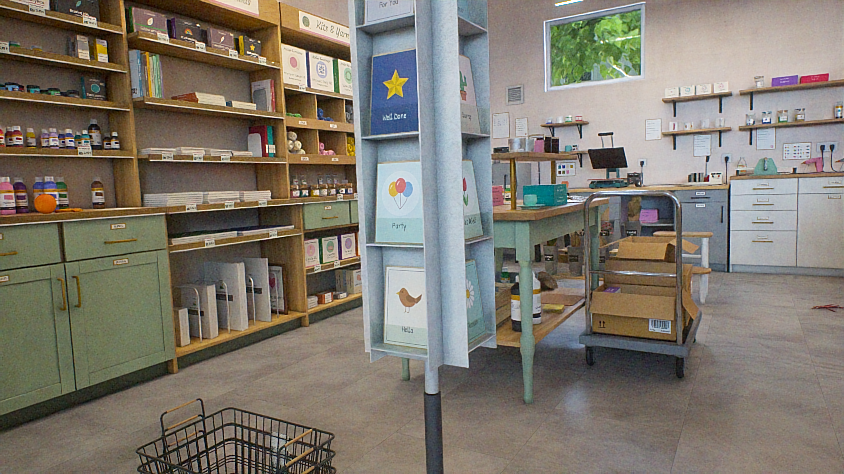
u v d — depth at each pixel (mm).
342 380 2631
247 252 3722
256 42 3499
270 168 3698
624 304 2564
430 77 978
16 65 2553
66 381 2363
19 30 2563
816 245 4695
